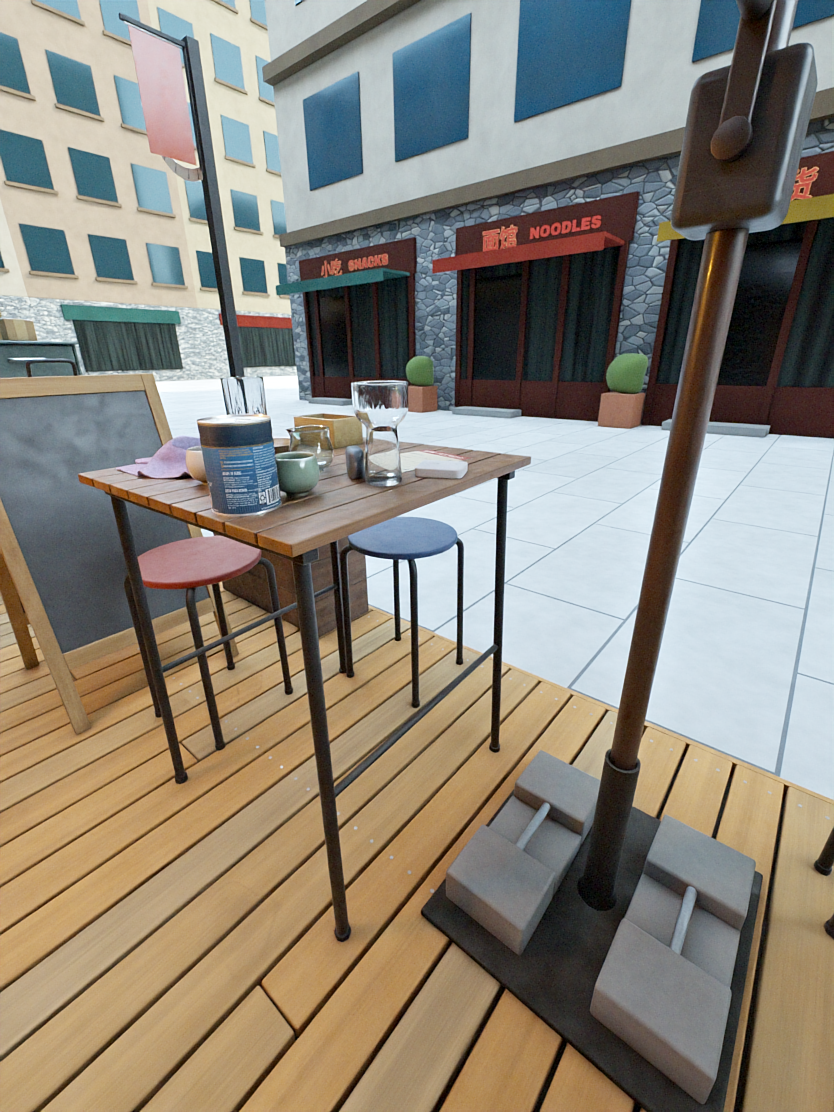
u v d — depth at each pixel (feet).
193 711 4.379
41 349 8.073
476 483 2.576
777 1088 2.092
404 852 3.109
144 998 2.415
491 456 3.073
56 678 3.993
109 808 3.441
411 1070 2.160
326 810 2.305
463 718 4.249
